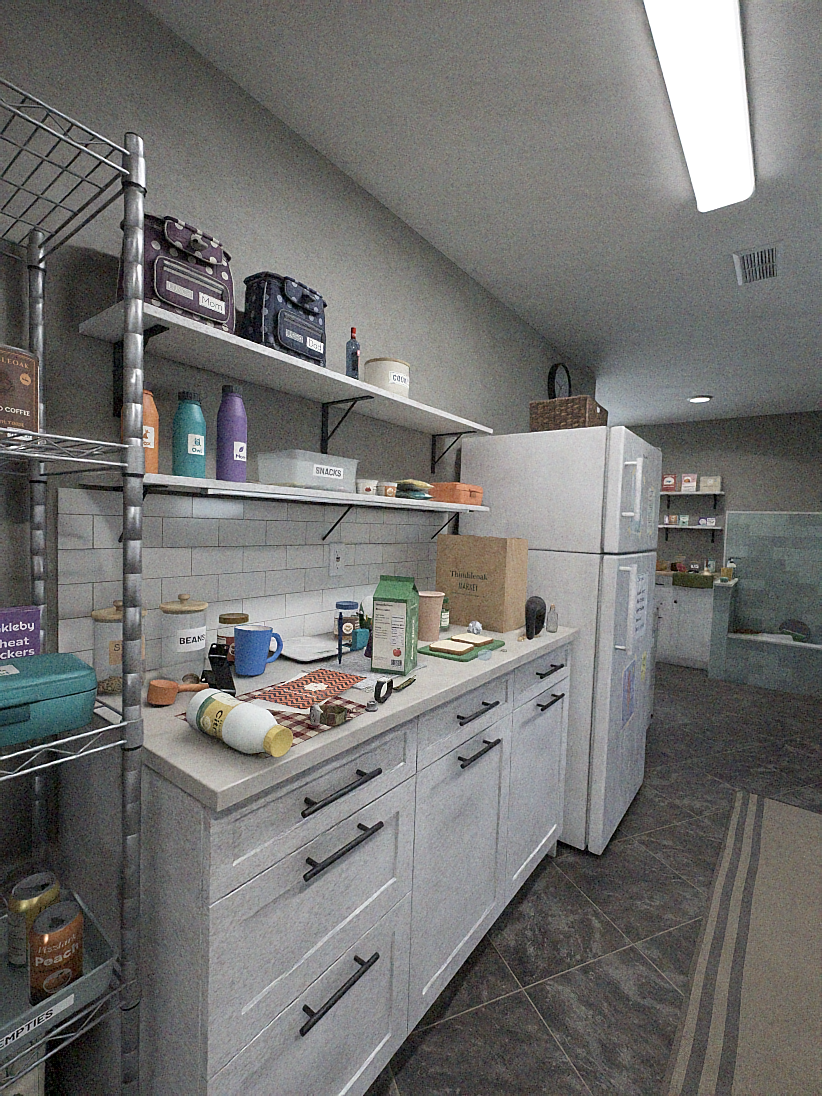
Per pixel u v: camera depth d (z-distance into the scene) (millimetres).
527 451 2025
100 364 1088
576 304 2521
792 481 4582
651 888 1780
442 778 1196
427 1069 1164
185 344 1095
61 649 1051
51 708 673
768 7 1072
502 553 1743
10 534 979
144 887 828
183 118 1200
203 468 1104
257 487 1148
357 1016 1002
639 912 1666
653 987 1394
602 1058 1202
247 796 721
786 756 2885
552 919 1624
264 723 770
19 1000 719
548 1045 1228
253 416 1403
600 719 1870
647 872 1863
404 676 1221
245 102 1328
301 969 860
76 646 1073
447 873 1257
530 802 1670
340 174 1610
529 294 2430
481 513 2160
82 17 1025
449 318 2155
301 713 959
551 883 1788
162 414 1200
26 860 1031
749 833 2123
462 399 2277
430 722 1154
